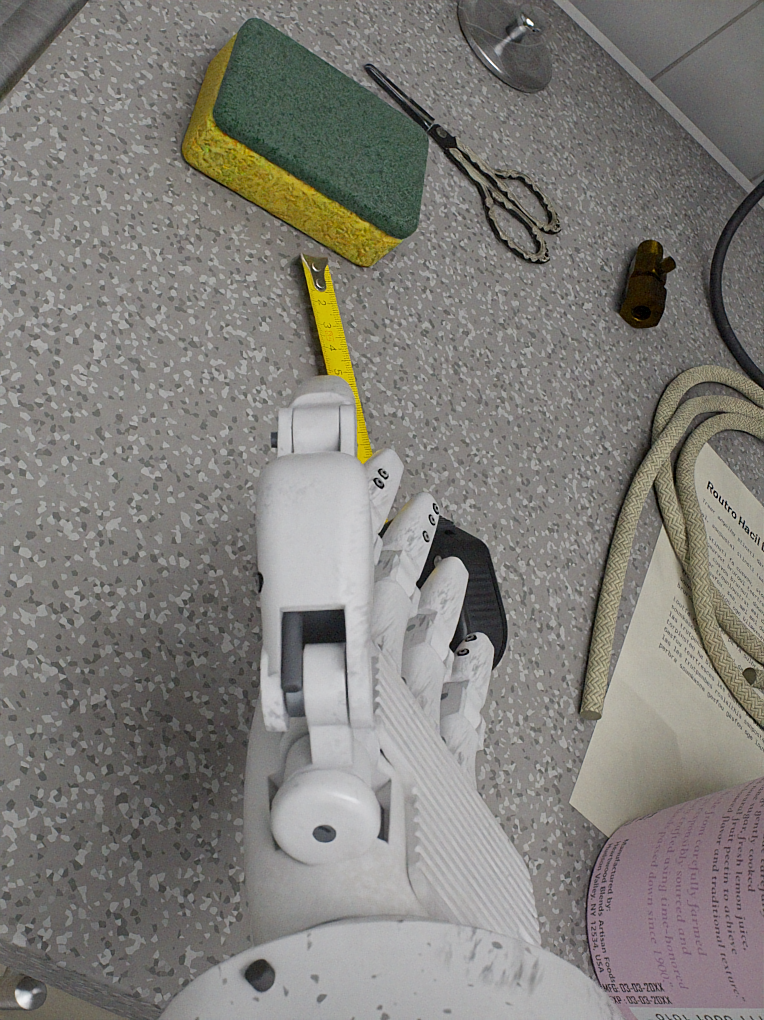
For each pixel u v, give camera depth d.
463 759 0.291
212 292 0.421
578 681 0.469
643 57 0.699
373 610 0.289
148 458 0.377
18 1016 0.701
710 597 0.526
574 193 0.607
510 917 0.223
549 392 0.527
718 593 0.539
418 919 0.178
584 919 0.424
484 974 0.152
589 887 0.430
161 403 0.388
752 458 0.624
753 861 0.367
